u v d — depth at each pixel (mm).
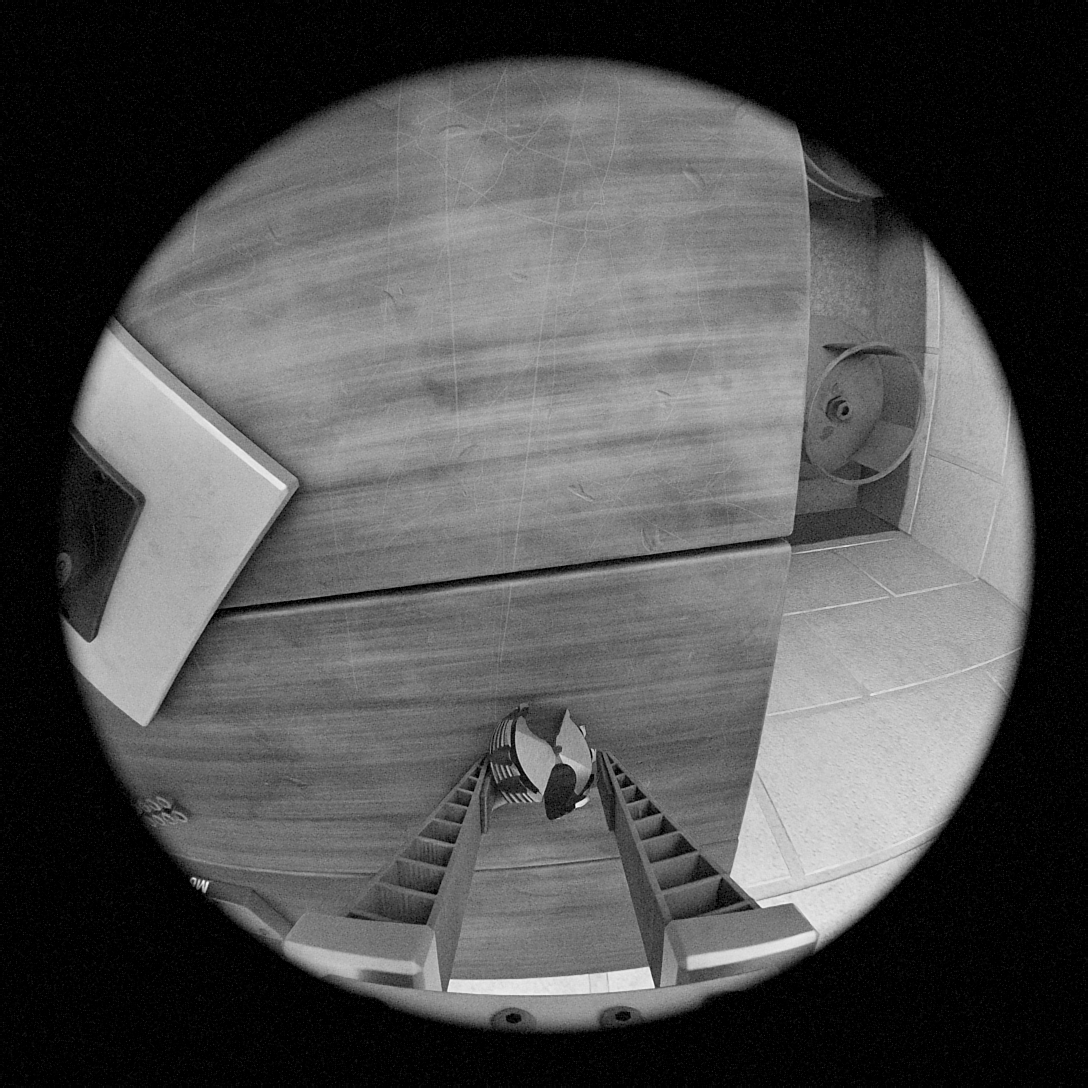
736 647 154
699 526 133
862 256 800
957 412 689
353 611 142
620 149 90
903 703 499
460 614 144
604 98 85
